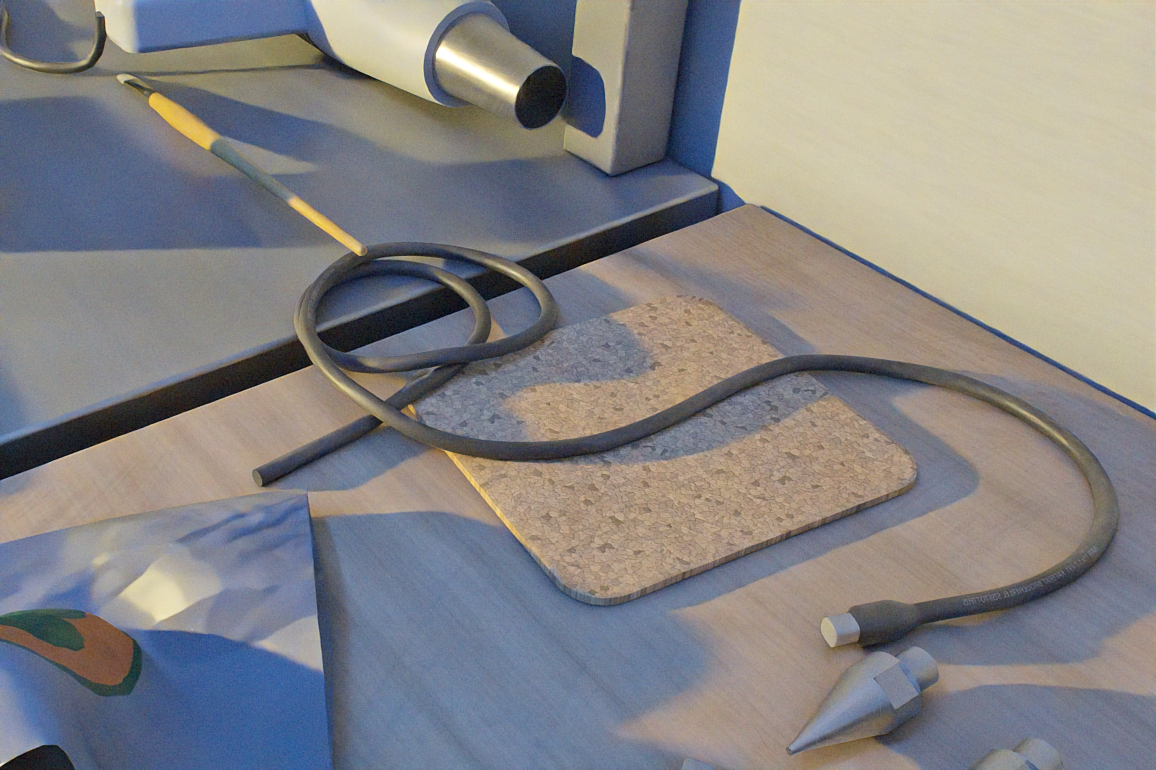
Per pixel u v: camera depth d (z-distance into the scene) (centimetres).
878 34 57.8
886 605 42.1
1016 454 50.3
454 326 56.4
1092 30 50.3
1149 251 51.1
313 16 75.1
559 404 51.4
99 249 60.8
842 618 41.8
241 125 72.0
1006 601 43.2
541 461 48.5
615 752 38.5
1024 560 45.6
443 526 46.1
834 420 51.1
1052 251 54.3
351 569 44.2
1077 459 49.6
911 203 59.1
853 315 57.9
